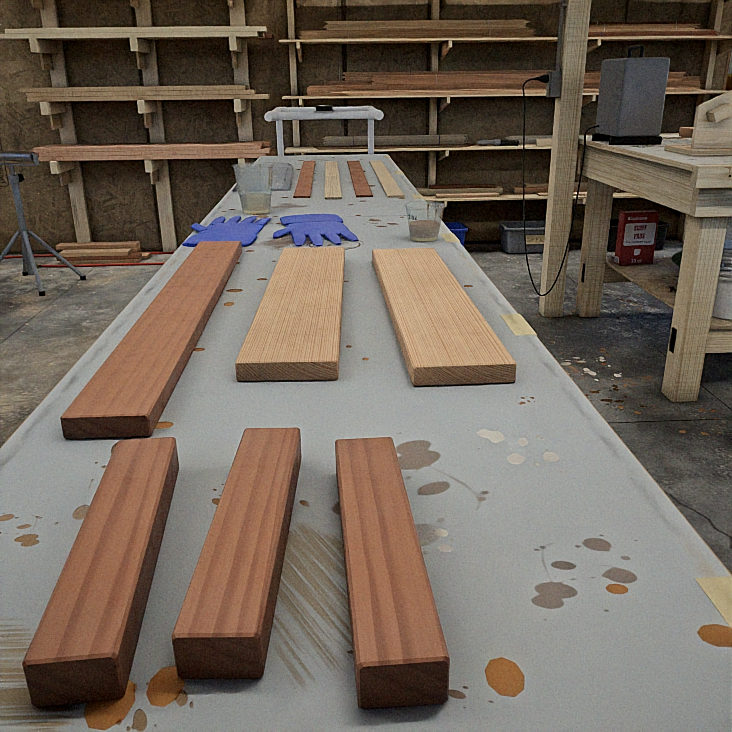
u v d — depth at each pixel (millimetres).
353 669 323
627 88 2711
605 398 2543
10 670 325
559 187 3197
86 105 4500
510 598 366
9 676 321
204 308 778
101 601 330
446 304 779
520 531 420
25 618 356
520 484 468
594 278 3343
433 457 503
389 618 317
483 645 336
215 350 709
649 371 2772
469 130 4671
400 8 4390
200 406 587
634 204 4902
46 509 447
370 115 2623
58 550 408
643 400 2524
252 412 575
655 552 400
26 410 2504
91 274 4278
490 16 4431
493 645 335
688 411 2437
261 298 877
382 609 322
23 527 429
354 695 309
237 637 309
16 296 3852
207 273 917
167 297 817
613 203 4892
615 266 3233
